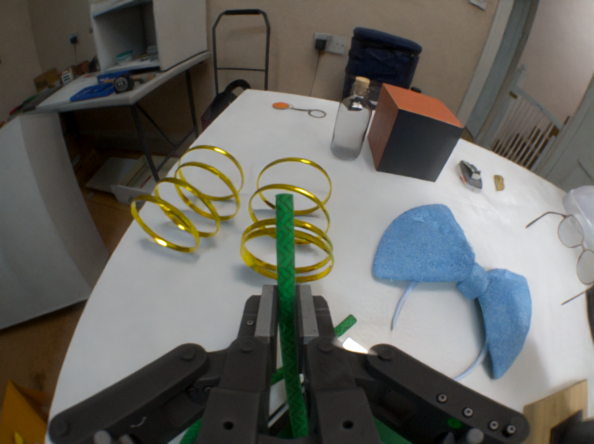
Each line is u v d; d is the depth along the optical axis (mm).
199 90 1151
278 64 1001
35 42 691
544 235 253
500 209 273
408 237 195
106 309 143
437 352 151
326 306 98
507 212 272
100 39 576
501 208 275
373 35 649
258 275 184
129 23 682
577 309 166
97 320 136
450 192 278
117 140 1473
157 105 1242
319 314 93
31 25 552
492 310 150
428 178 281
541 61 1183
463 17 617
